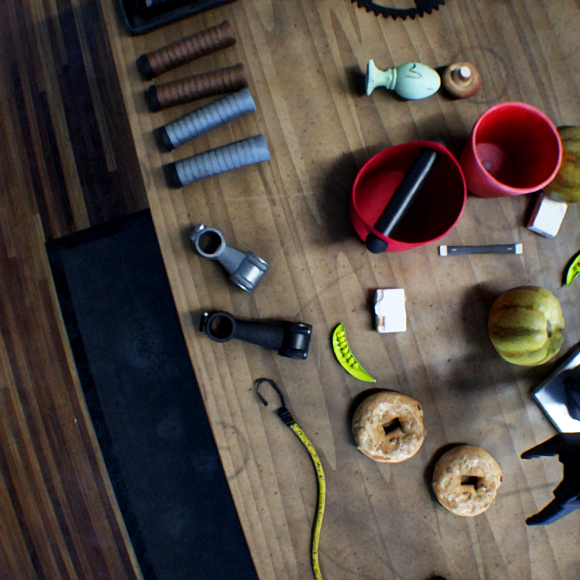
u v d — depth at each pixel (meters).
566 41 0.590
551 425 0.582
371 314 0.592
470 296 0.588
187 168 0.569
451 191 0.513
